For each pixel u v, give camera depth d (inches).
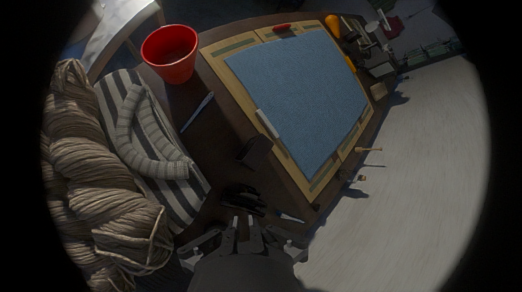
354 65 20.79
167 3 39.29
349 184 19.01
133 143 5.67
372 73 22.22
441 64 19.14
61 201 2.05
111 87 4.98
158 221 4.31
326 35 17.87
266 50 13.32
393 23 36.51
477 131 5.37
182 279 7.96
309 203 14.91
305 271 11.62
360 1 41.47
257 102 12.66
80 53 4.79
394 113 23.91
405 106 22.35
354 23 23.66
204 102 10.47
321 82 16.13
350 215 14.49
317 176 15.21
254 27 13.28
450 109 11.07
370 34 28.49
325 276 9.84
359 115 19.17
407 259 5.93
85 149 2.82
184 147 10.03
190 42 8.35
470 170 5.02
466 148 6.39
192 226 10.18
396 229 8.90
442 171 8.30
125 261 2.67
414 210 8.70
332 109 16.55
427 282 3.15
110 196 3.14
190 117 10.58
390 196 12.28
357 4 43.98
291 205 13.98
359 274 7.96
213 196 11.11
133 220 3.39
